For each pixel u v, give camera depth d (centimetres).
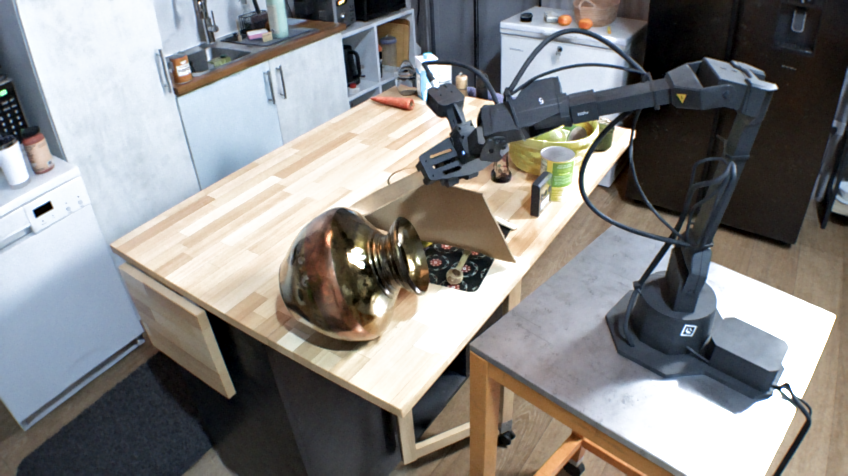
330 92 292.1
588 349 90.1
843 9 188.5
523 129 74.9
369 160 148.9
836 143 269.2
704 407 78.4
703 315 83.0
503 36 298.1
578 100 72.8
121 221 212.0
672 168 267.1
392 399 83.3
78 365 192.2
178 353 122.8
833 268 239.9
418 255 94.4
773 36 210.6
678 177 267.5
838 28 193.2
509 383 90.1
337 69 291.3
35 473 168.5
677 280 83.1
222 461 177.0
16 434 183.6
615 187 310.2
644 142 269.2
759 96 63.4
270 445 130.6
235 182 143.1
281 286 88.4
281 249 117.2
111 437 183.2
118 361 216.1
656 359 86.0
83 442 180.7
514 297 144.9
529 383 85.9
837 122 263.0
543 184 119.2
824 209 281.8
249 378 115.7
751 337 82.0
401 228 91.8
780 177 237.2
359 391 86.0
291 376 112.0
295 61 265.4
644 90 70.0
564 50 282.6
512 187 133.3
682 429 75.7
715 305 84.6
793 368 82.5
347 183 139.2
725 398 79.4
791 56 210.1
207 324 107.2
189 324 108.8
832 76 203.5
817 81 208.2
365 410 140.9
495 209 125.7
